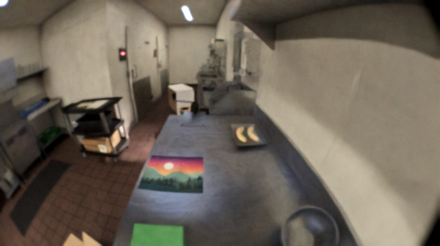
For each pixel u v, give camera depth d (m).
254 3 0.412
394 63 0.108
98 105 1.463
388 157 0.140
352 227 0.180
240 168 0.588
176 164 0.598
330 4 0.229
